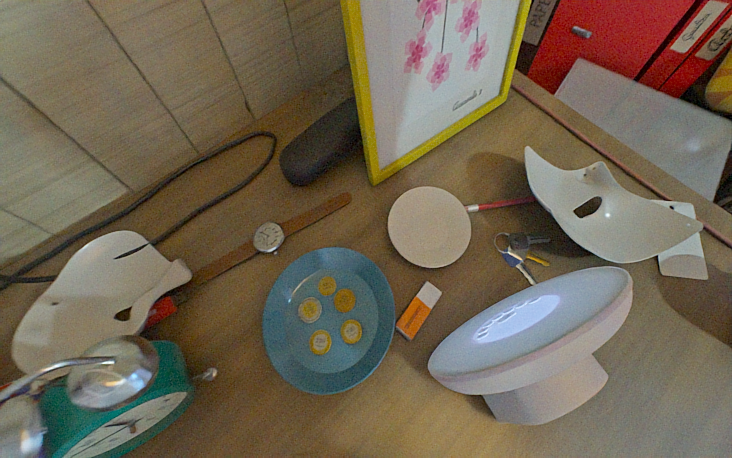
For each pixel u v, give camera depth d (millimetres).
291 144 404
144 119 417
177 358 269
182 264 344
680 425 304
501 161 436
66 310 330
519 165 433
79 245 385
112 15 337
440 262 357
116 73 368
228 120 498
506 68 438
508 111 475
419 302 342
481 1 345
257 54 463
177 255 379
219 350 333
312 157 392
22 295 360
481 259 375
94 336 322
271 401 313
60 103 353
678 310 349
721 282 362
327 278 359
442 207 395
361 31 277
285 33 473
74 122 371
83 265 356
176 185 421
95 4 324
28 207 395
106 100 378
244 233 391
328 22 510
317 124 416
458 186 419
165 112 429
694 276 364
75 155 393
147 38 367
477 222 396
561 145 447
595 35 566
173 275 332
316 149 395
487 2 351
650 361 327
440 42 345
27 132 351
